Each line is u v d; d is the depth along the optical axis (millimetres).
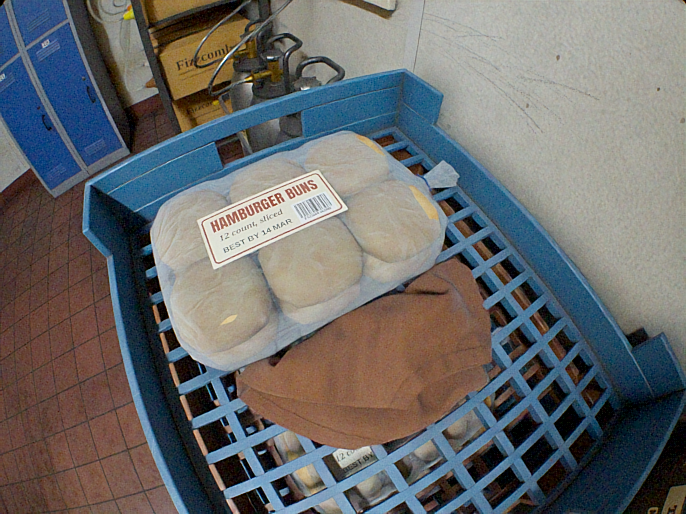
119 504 662
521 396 333
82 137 1241
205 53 909
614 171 272
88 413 819
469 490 270
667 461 191
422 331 331
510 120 385
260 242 310
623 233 290
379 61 578
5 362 843
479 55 369
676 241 217
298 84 597
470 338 353
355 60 649
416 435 329
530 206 425
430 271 394
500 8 290
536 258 404
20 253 1160
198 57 906
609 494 178
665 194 215
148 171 382
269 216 327
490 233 449
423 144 529
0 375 802
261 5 835
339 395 318
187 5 763
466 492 269
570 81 269
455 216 461
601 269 341
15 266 1116
